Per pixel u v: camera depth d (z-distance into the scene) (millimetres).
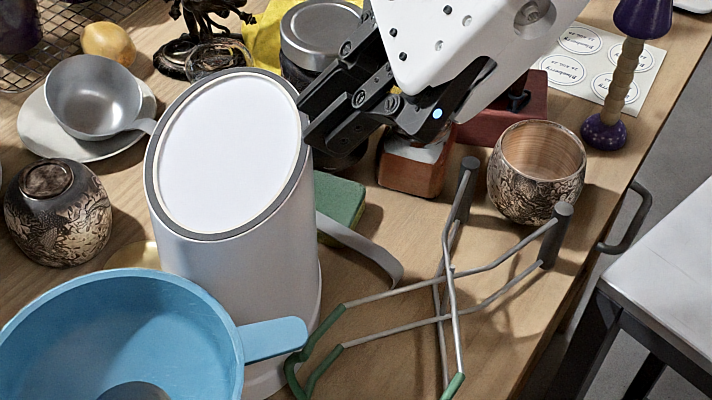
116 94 734
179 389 459
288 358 519
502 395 569
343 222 636
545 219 639
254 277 457
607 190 699
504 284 631
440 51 379
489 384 574
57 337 455
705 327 605
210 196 446
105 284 454
